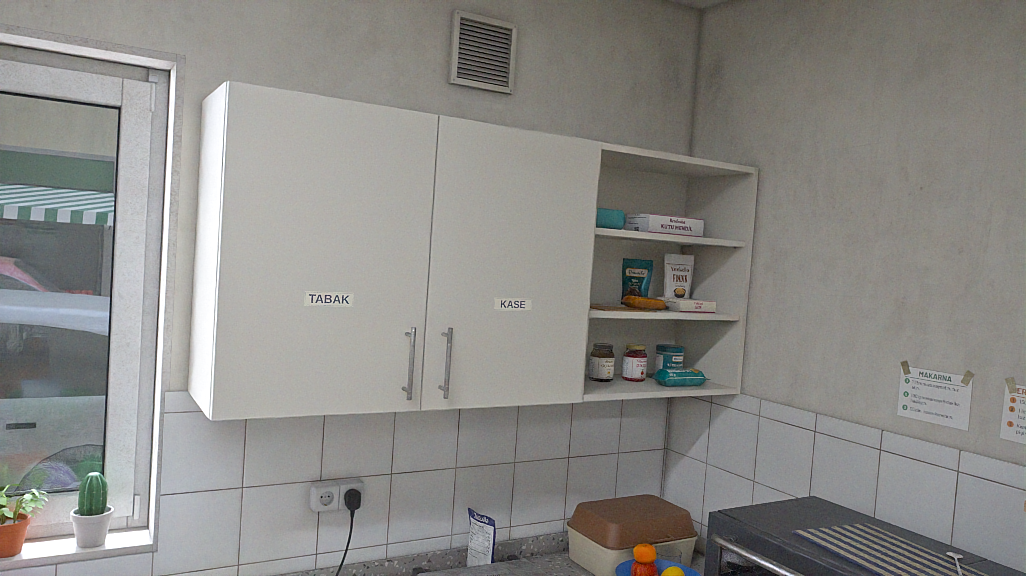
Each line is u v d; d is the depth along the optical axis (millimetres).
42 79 1769
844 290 2103
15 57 1756
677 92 2592
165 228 1882
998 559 1729
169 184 1844
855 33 2103
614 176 2461
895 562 1605
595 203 2048
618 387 2258
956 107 1857
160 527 1865
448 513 2260
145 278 1925
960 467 1809
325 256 1693
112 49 1747
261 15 1904
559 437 2441
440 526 2250
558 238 1997
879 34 2040
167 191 1874
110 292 1898
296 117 1639
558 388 2032
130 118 1865
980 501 1767
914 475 1904
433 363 1844
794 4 2283
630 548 2258
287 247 1650
